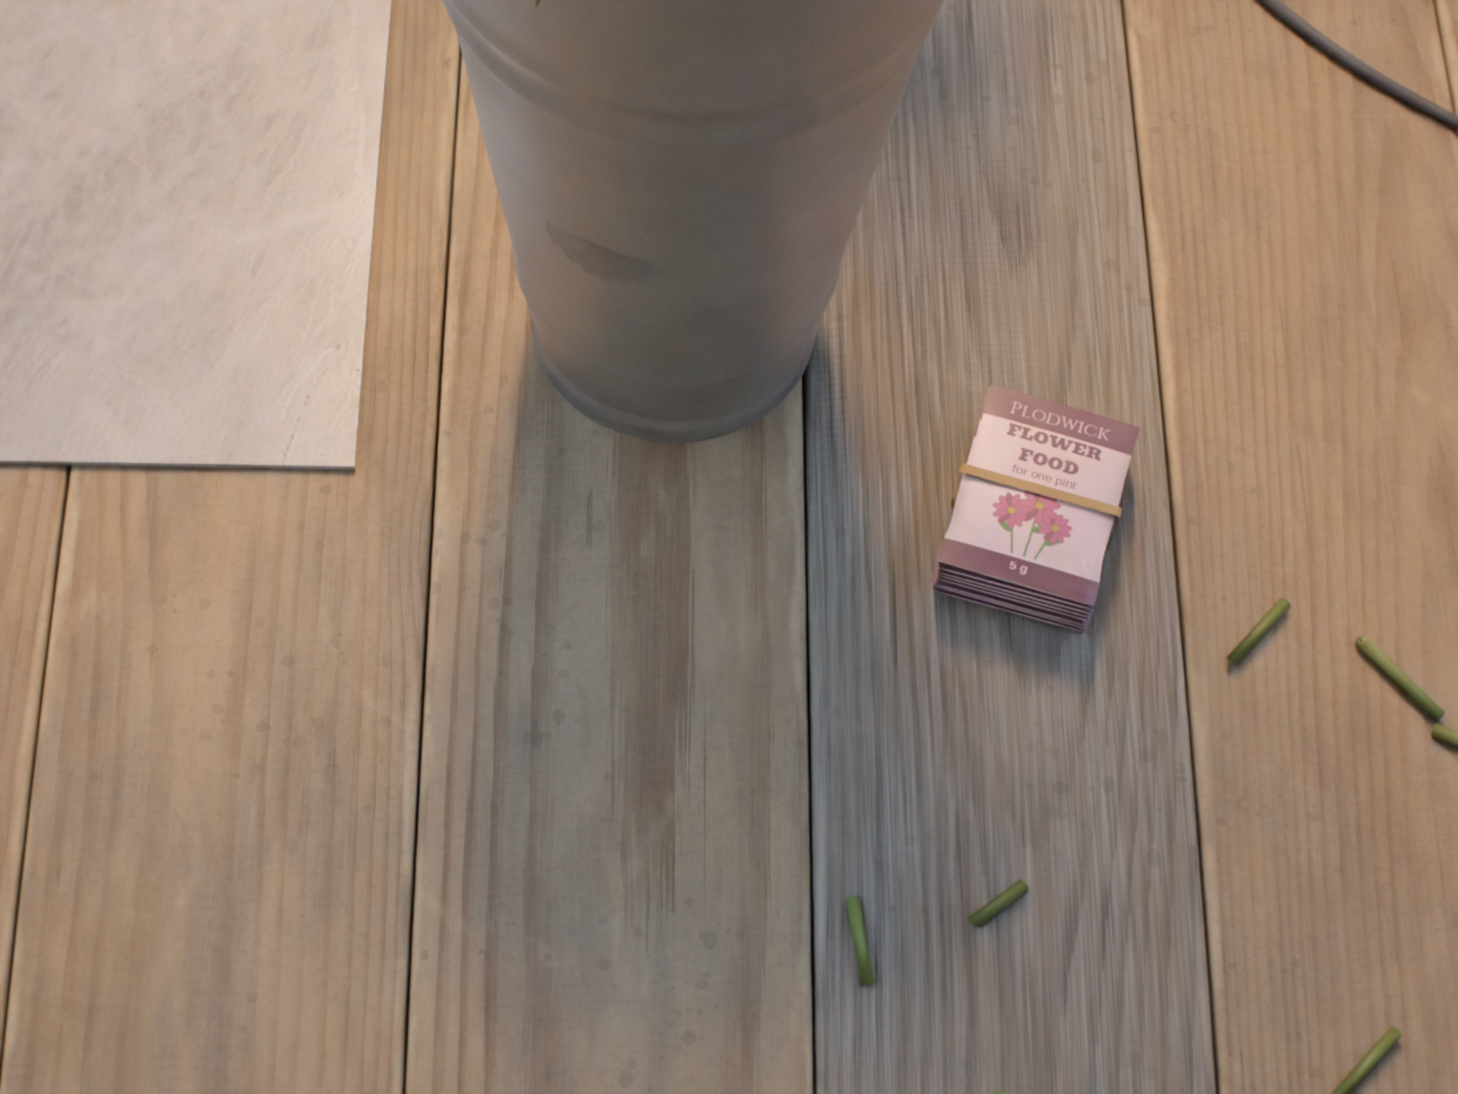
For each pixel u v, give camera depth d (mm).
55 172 1092
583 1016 939
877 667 1006
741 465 1044
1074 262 1094
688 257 904
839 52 801
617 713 993
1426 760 996
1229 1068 938
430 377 1057
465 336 1066
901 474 1045
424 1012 937
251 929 949
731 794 980
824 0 767
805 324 1004
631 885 962
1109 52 1145
